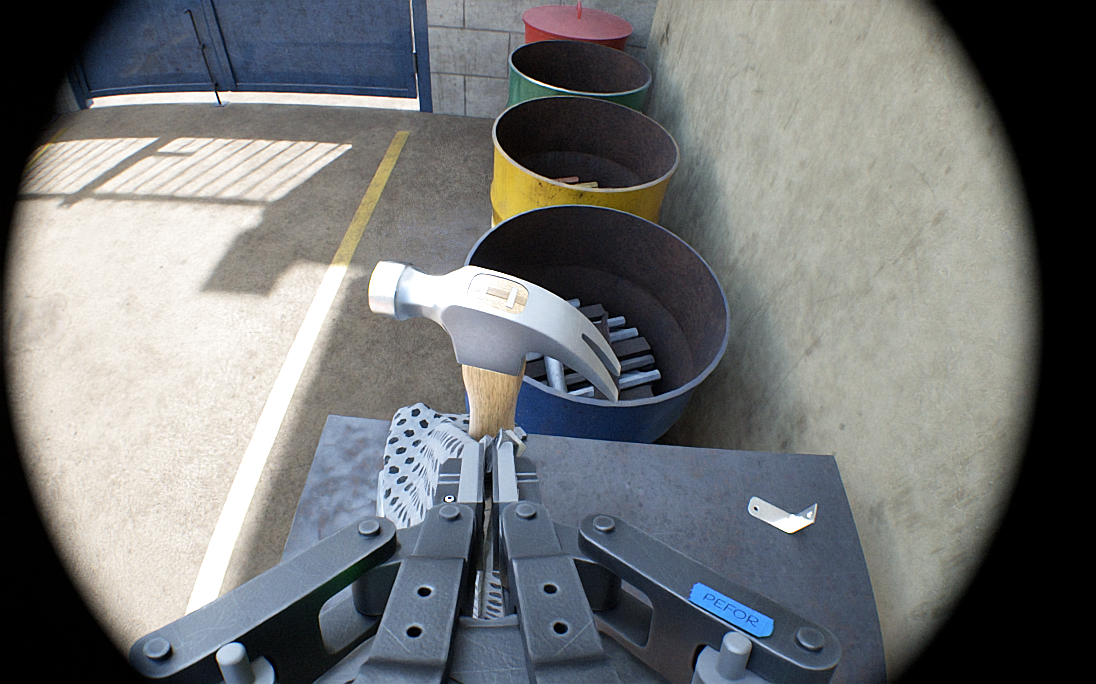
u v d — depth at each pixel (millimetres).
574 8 1677
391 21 1932
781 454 509
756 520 458
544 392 617
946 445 419
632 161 1268
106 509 942
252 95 2292
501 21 1884
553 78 1602
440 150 2018
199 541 933
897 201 521
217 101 2230
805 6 726
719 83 1114
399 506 365
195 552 916
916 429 465
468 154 2012
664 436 1196
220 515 975
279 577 85
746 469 495
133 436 1068
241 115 2145
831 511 467
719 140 1100
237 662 65
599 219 908
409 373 1263
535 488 130
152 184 1748
